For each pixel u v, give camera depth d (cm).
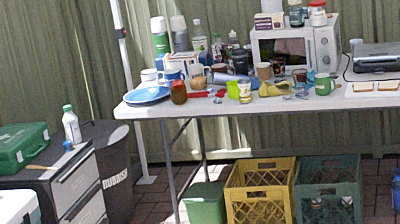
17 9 377.0
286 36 368.1
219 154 451.1
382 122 436.5
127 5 428.8
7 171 317.8
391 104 335.2
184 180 436.1
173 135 452.9
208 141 452.7
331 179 420.4
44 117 397.5
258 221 378.8
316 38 367.0
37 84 396.6
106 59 441.0
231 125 447.2
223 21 426.4
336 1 413.9
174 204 371.5
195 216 373.6
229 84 355.2
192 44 433.1
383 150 439.9
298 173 370.5
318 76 348.3
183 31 400.0
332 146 443.7
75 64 437.0
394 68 368.3
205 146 453.9
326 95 344.6
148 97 358.4
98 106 451.5
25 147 326.3
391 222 369.8
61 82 421.3
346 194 356.8
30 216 281.4
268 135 447.4
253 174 393.3
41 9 403.9
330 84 344.5
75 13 429.9
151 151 458.6
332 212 381.0
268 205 396.6
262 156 448.8
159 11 428.1
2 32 367.6
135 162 448.3
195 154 452.6
